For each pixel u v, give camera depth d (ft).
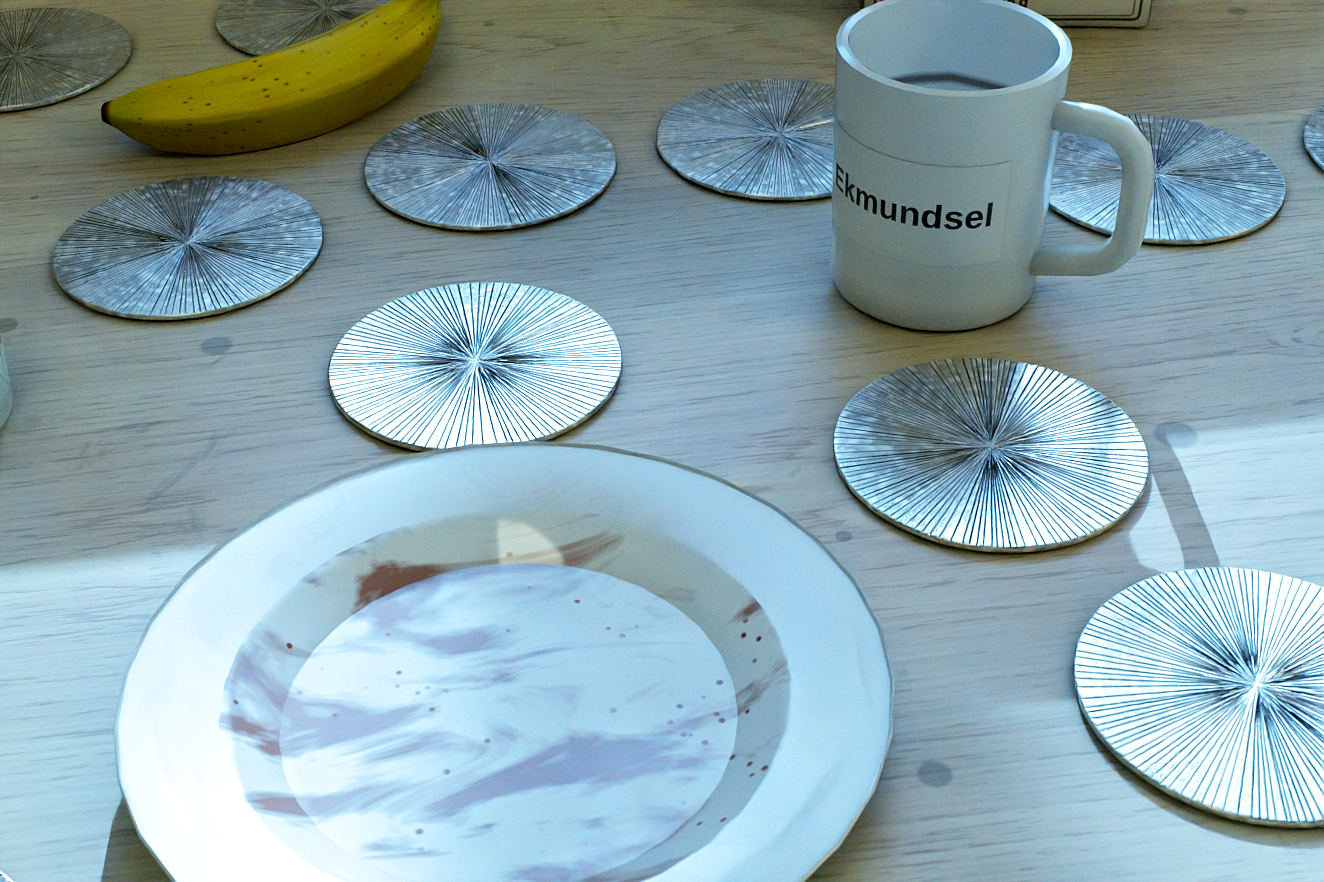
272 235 2.424
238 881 1.545
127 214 2.468
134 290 2.325
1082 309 2.289
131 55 2.857
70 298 2.334
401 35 2.668
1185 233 2.402
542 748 1.713
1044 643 1.836
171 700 1.709
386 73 2.646
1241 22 2.905
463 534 1.914
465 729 1.733
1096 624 1.840
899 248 2.186
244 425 2.125
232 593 1.822
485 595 1.875
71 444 2.102
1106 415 2.103
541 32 2.899
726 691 1.766
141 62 2.838
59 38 2.882
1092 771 1.706
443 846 1.625
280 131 2.596
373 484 1.945
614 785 1.678
